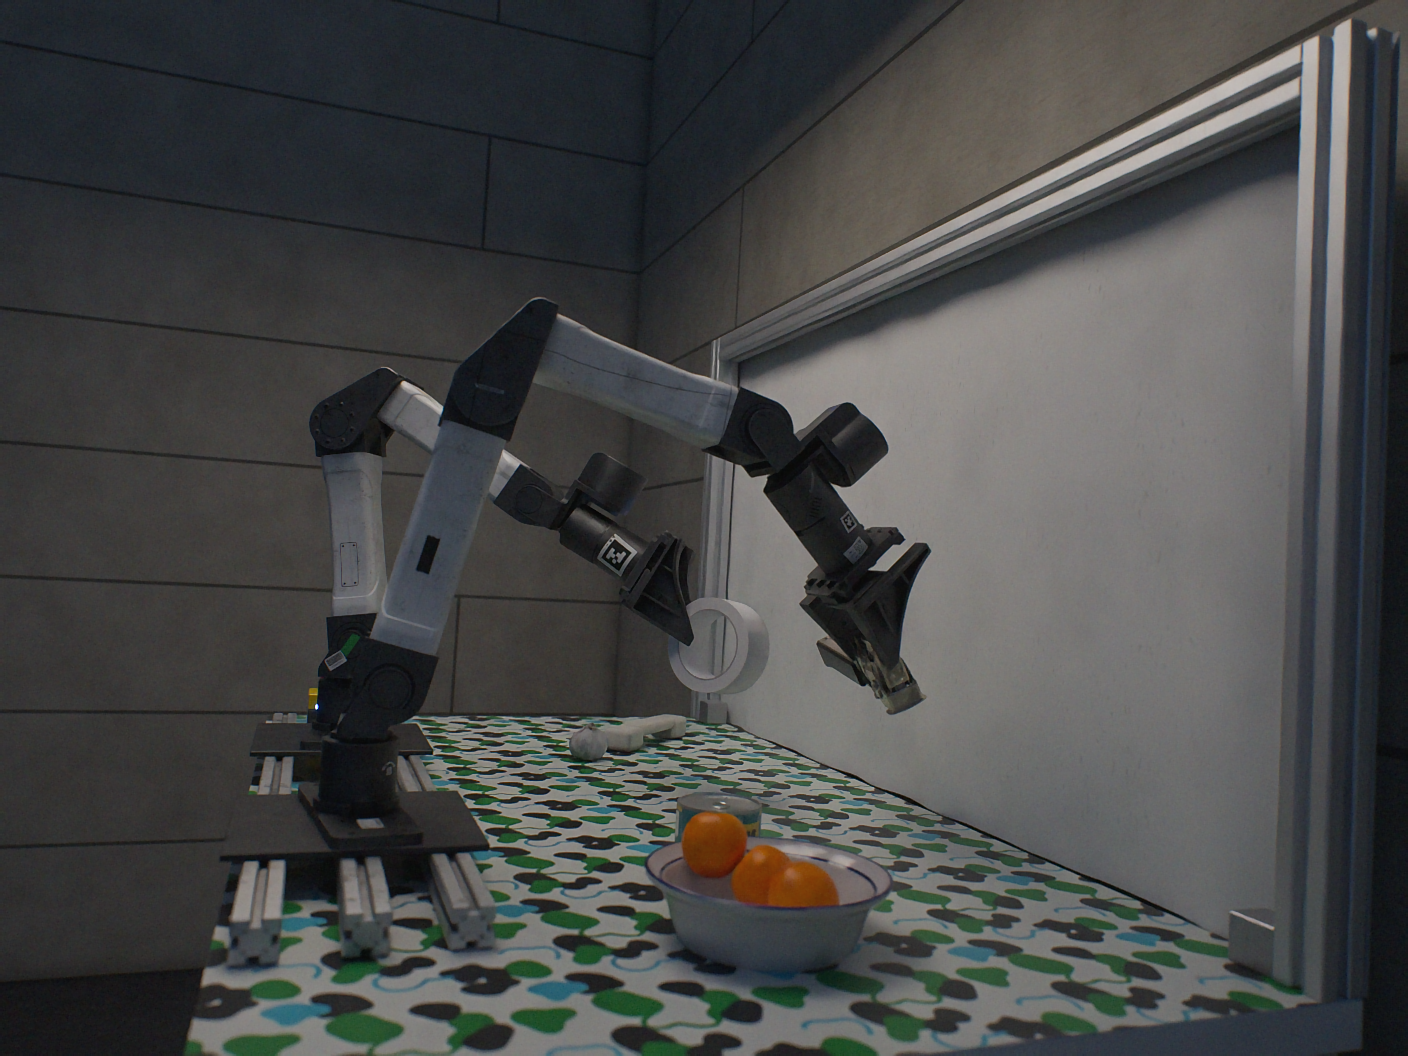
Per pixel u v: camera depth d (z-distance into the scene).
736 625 1.169
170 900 2.485
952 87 1.459
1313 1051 0.698
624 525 2.884
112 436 2.464
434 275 2.725
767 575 1.707
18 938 2.379
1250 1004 0.693
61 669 2.418
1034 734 1.064
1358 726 0.719
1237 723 0.831
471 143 2.765
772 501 1.008
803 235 1.897
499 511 2.770
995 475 1.158
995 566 1.146
